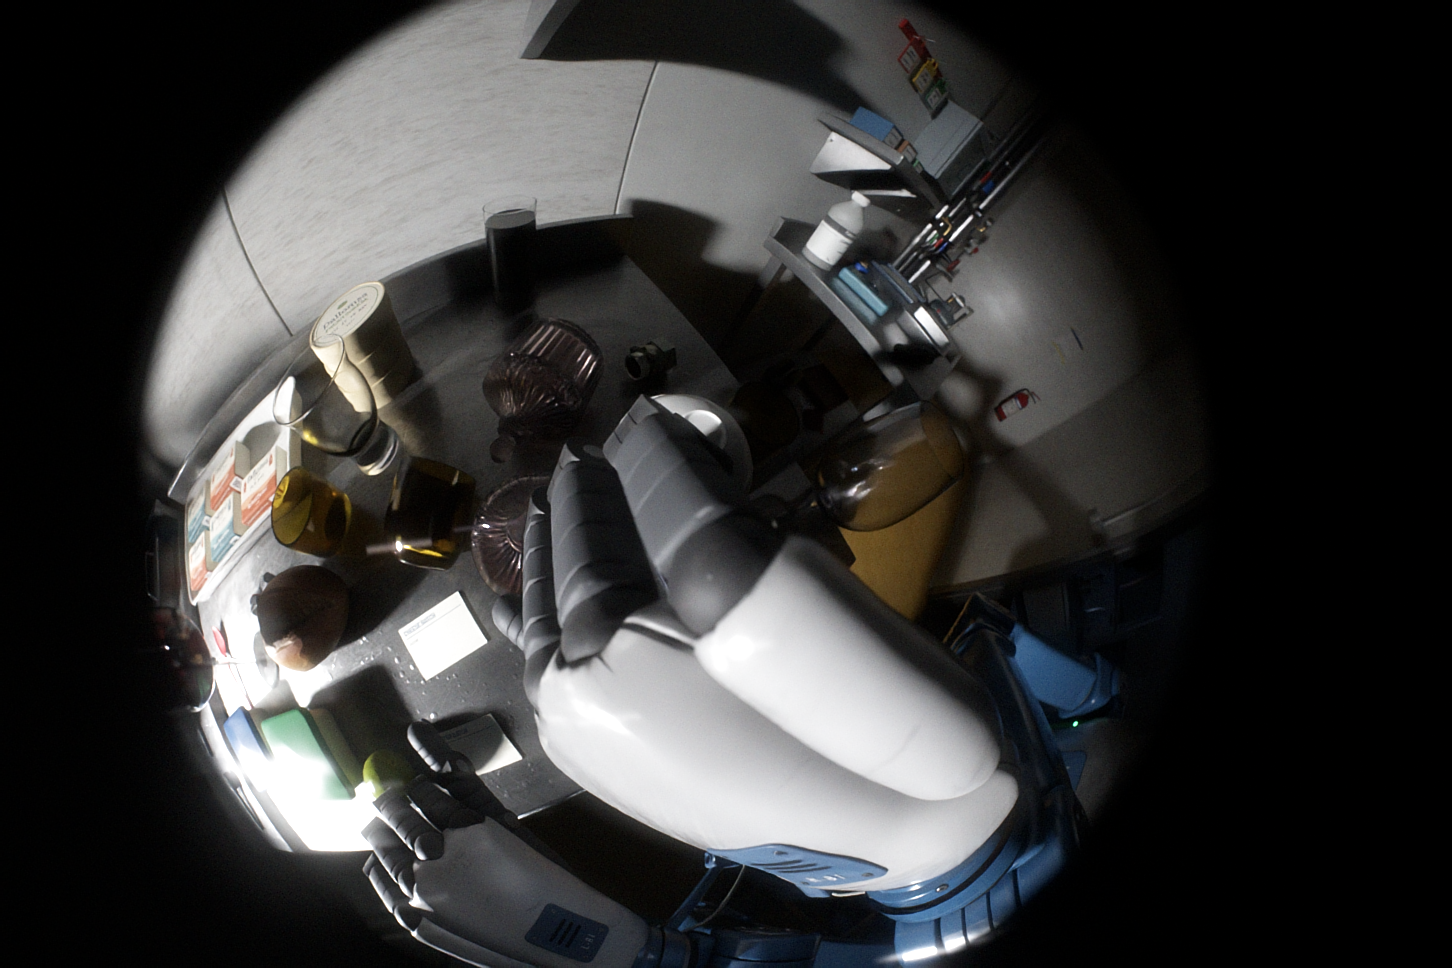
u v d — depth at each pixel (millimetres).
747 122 305
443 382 297
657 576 300
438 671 202
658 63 154
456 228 280
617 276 436
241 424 123
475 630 229
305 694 115
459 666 213
